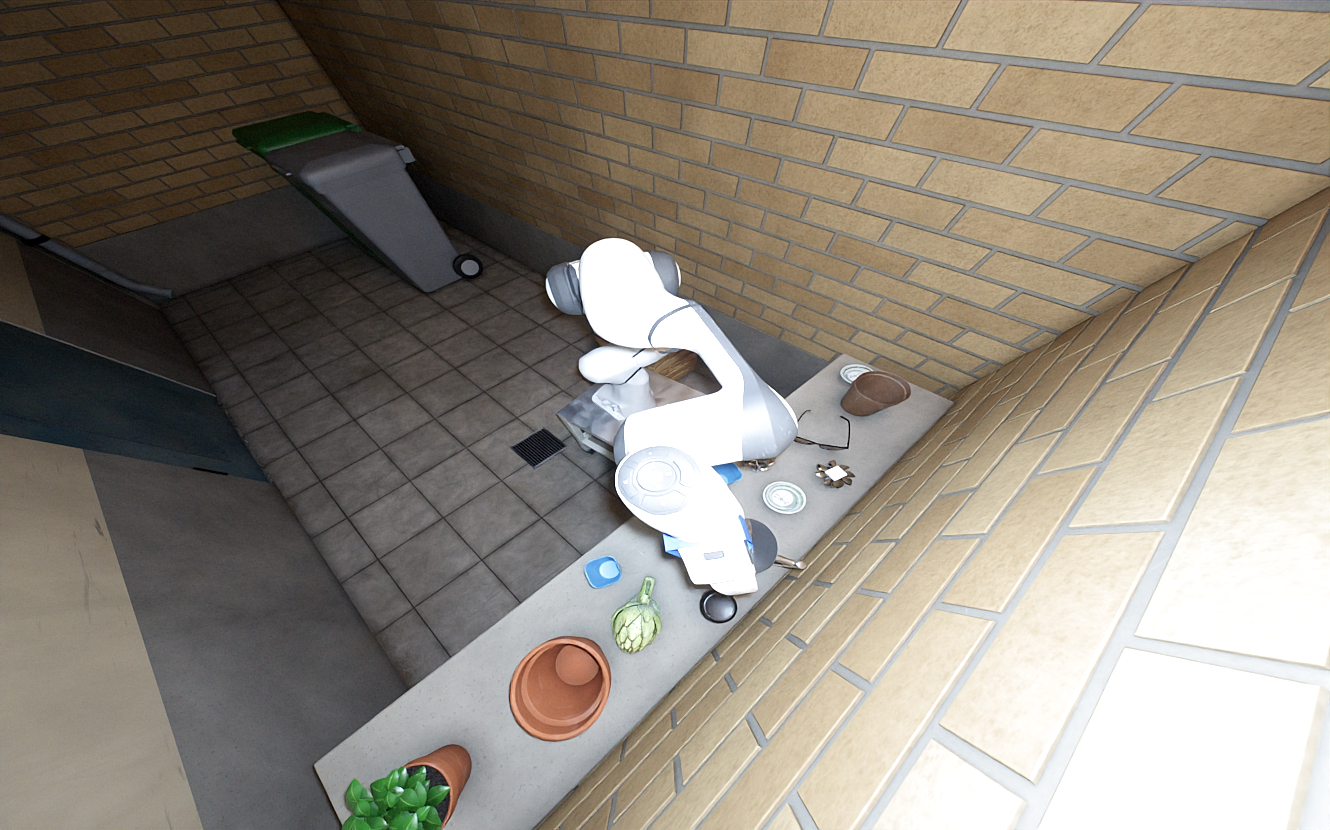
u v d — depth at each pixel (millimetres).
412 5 1279
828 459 876
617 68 977
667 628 691
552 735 510
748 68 787
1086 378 507
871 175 794
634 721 615
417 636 1257
